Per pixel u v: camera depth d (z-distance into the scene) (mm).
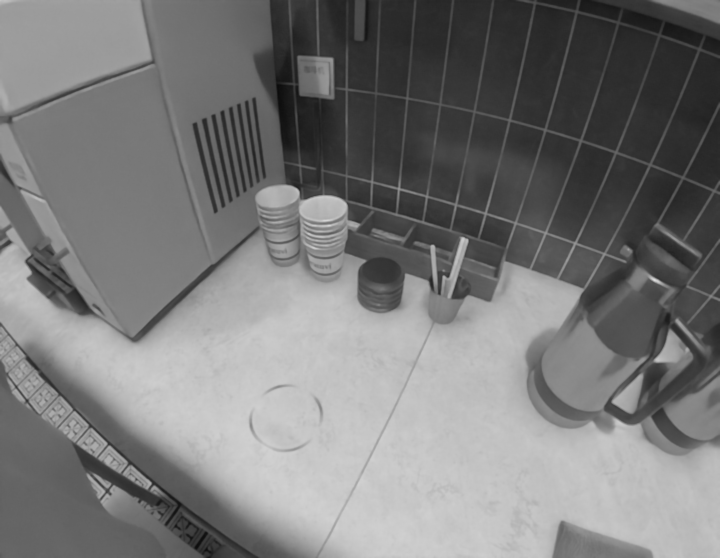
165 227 542
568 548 346
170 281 592
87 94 339
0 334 1607
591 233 610
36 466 268
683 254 288
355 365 555
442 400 512
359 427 481
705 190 449
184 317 613
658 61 378
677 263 291
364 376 541
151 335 580
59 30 273
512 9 434
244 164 666
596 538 348
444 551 363
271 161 741
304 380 532
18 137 285
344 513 396
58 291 546
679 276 286
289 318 619
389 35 544
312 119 730
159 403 488
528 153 577
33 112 289
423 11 493
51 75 289
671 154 449
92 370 519
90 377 509
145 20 366
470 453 453
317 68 633
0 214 618
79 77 320
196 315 617
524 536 369
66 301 559
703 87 364
